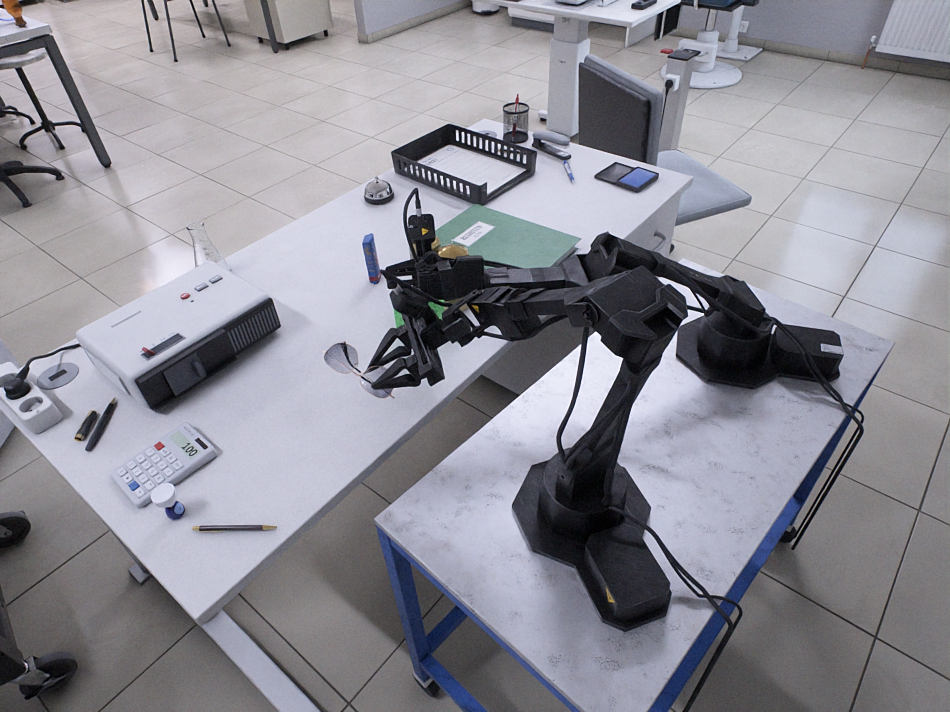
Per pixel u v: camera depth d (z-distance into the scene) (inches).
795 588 64.38
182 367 44.98
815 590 64.15
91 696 59.37
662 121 124.81
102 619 64.89
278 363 49.00
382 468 77.75
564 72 133.18
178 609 65.34
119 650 62.46
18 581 68.45
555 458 38.16
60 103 176.41
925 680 57.55
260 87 179.90
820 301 98.47
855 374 46.86
